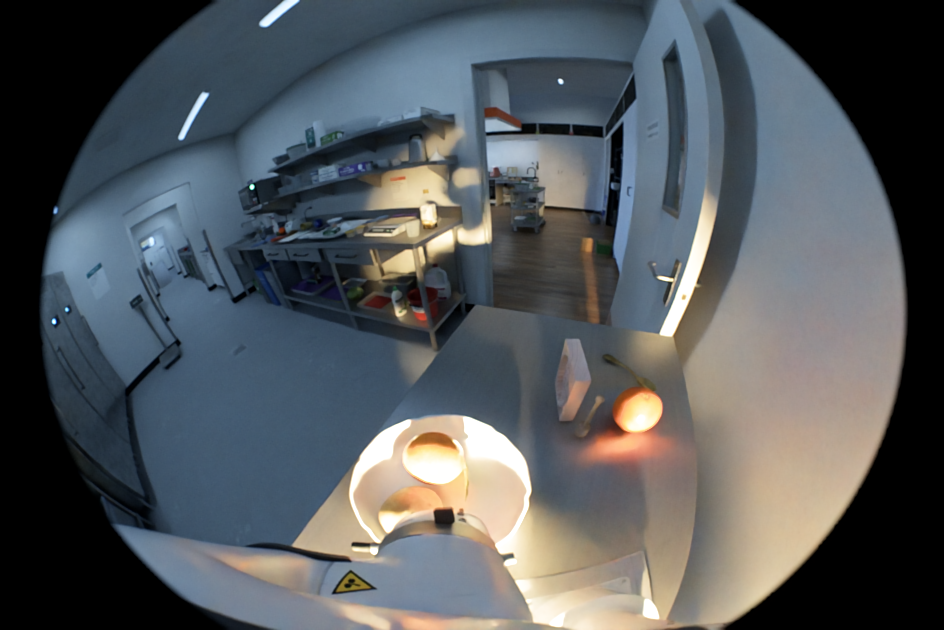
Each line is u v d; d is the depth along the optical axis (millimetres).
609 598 88
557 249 3550
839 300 108
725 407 403
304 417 1345
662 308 705
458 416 353
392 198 1855
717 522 214
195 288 3808
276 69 918
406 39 941
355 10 508
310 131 1448
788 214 224
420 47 982
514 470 292
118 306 1023
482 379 474
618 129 2862
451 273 2102
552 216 5453
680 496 220
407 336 2036
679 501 213
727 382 429
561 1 495
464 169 1532
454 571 61
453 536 97
